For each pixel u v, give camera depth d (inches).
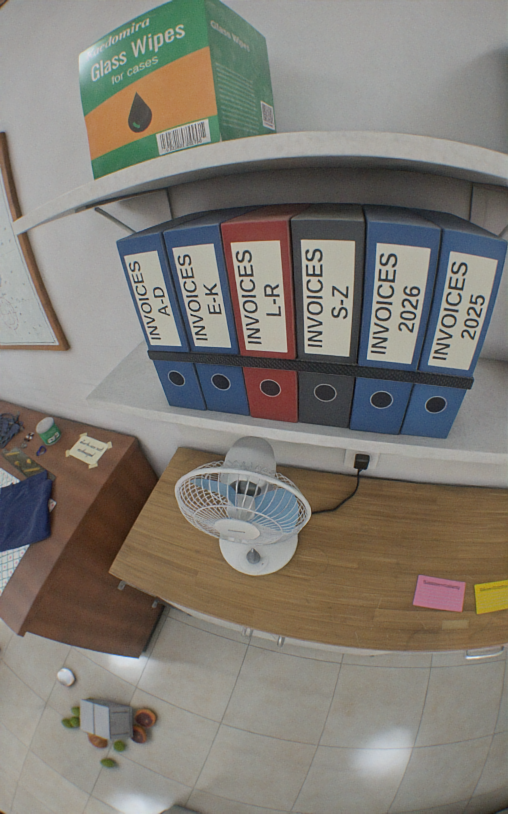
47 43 7.83
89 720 23.93
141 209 19.16
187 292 12.72
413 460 26.77
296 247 10.23
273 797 16.62
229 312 12.85
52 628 22.58
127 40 5.26
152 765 21.28
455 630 17.07
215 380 15.78
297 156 7.55
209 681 37.67
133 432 39.97
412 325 10.75
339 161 9.60
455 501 27.09
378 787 15.36
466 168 6.09
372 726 27.38
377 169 13.83
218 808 13.86
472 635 16.15
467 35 5.13
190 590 23.42
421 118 10.76
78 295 26.38
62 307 28.10
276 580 23.81
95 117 8.14
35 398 44.54
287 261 10.60
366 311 11.00
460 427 14.46
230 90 7.59
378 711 29.66
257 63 8.50
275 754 25.11
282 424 16.19
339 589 22.45
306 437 15.71
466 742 17.90
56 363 35.27
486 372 17.82
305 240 9.96
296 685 36.43
